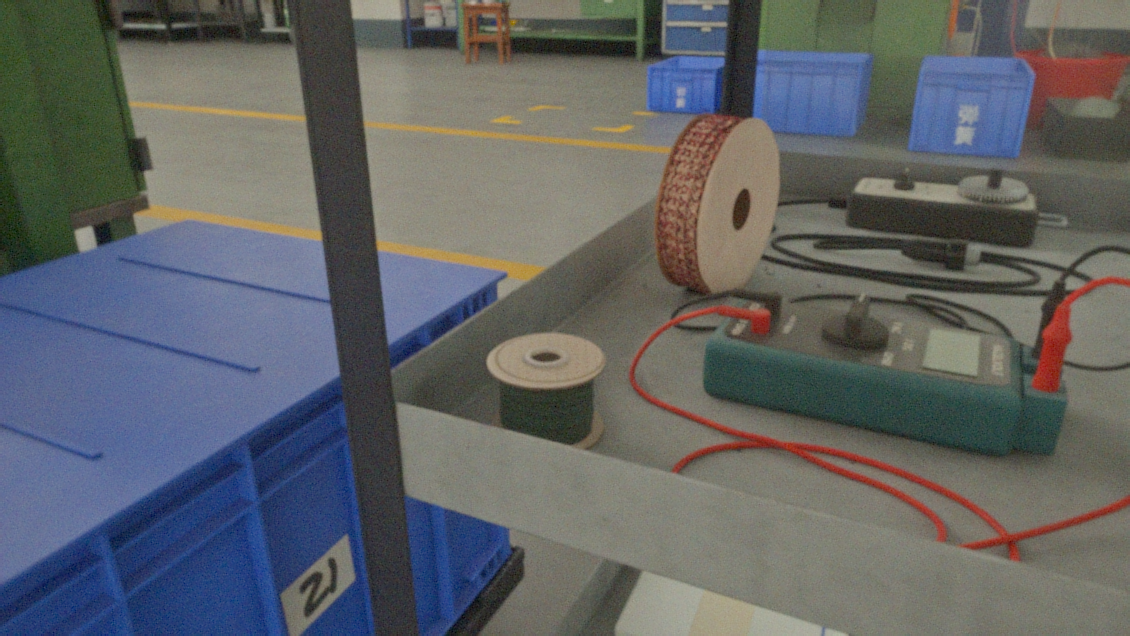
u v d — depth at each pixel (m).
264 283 0.718
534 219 2.496
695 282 0.633
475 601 0.812
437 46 8.041
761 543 0.330
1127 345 0.565
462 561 0.796
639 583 0.800
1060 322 0.414
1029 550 0.370
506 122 4.058
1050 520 0.389
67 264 0.771
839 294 0.649
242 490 0.513
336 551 0.614
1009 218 0.753
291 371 0.560
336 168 0.354
